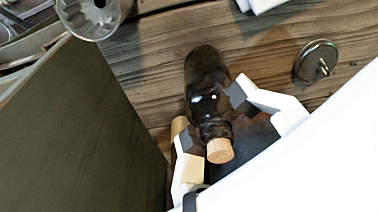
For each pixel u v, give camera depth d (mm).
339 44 153
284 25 143
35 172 110
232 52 162
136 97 198
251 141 187
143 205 275
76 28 99
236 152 191
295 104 65
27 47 433
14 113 103
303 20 138
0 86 151
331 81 188
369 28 140
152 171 346
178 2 131
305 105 217
